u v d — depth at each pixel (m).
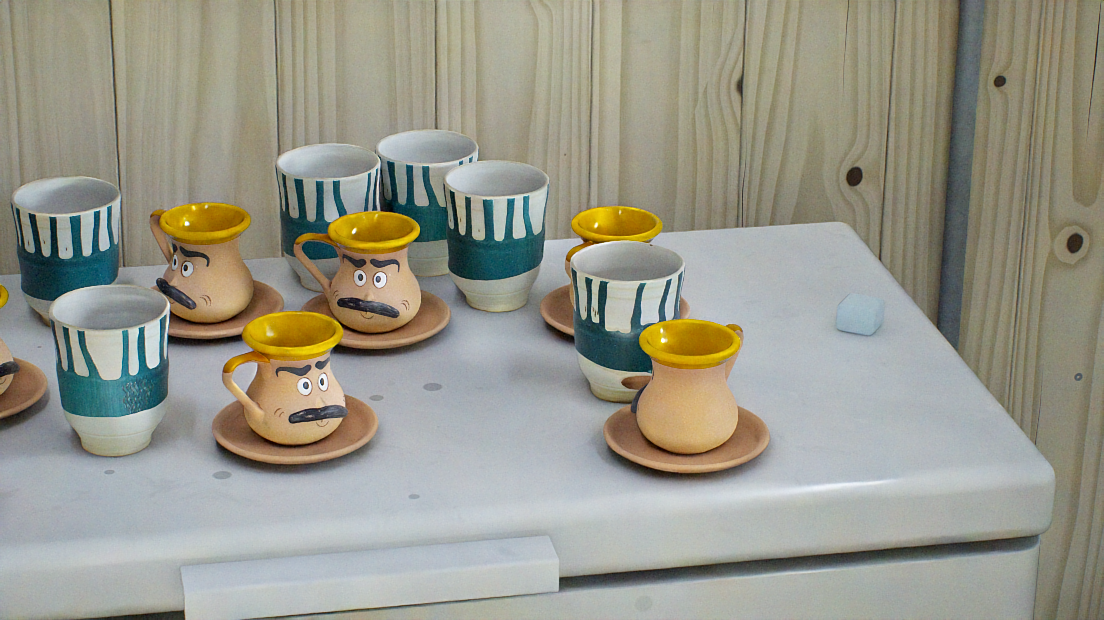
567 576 1.815
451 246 2.076
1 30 2.238
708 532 1.818
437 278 2.150
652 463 1.821
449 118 2.345
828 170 2.434
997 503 1.854
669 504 1.807
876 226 2.465
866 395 1.956
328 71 2.307
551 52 2.340
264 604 1.734
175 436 1.882
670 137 2.392
